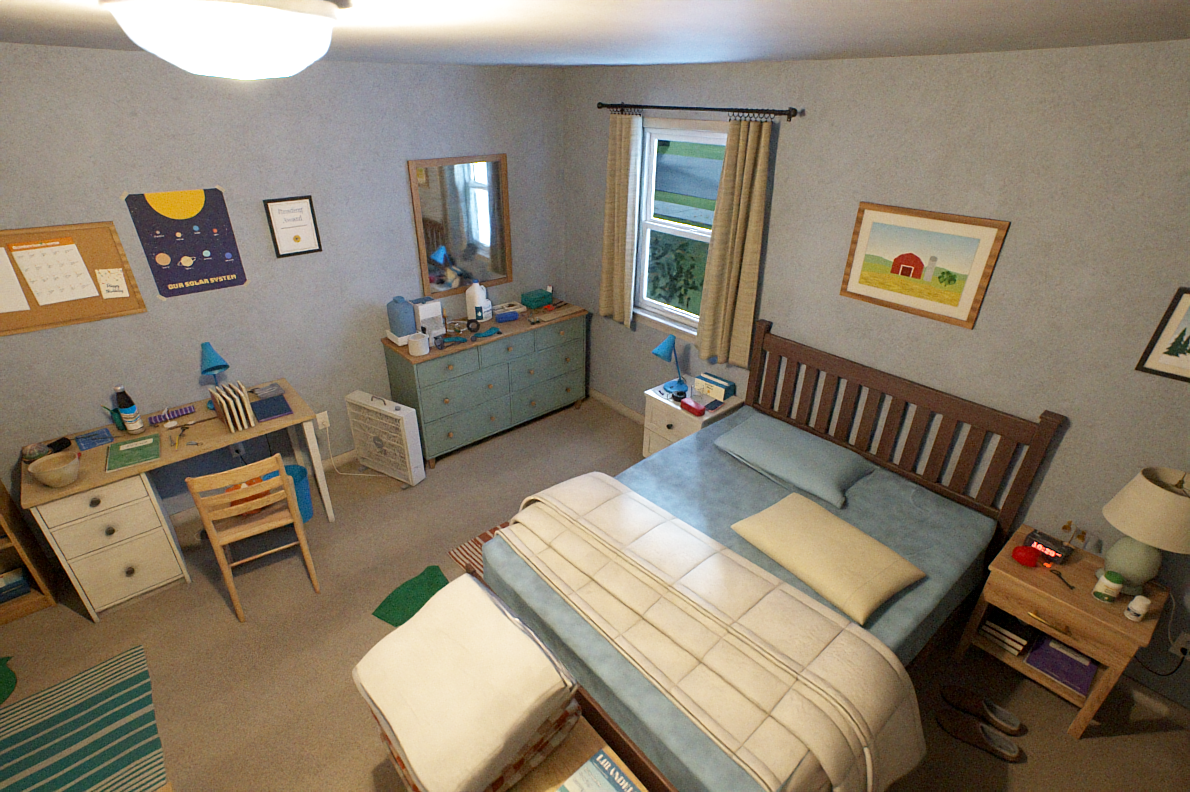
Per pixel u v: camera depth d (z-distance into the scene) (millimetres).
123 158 2714
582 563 2330
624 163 3645
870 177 2704
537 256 4470
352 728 2382
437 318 3841
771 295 3303
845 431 3139
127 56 2604
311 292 3476
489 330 3959
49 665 2650
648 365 4278
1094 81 2062
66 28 1616
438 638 1849
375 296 3746
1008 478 2648
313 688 2538
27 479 2622
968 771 2262
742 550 2480
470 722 1641
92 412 2994
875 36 1533
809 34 1470
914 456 2888
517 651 1752
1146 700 2513
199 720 2414
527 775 1783
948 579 2330
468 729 1628
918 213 2578
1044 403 2455
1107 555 2293
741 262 3281
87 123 2599
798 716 1761
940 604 2368
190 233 2979
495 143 3895
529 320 4141
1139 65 1976
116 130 2665
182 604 2946
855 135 2698
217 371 3066
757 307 3400
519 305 4376
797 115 2875
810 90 2791
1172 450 2204
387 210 3591
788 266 3166
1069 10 1093
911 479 2928
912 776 2240
